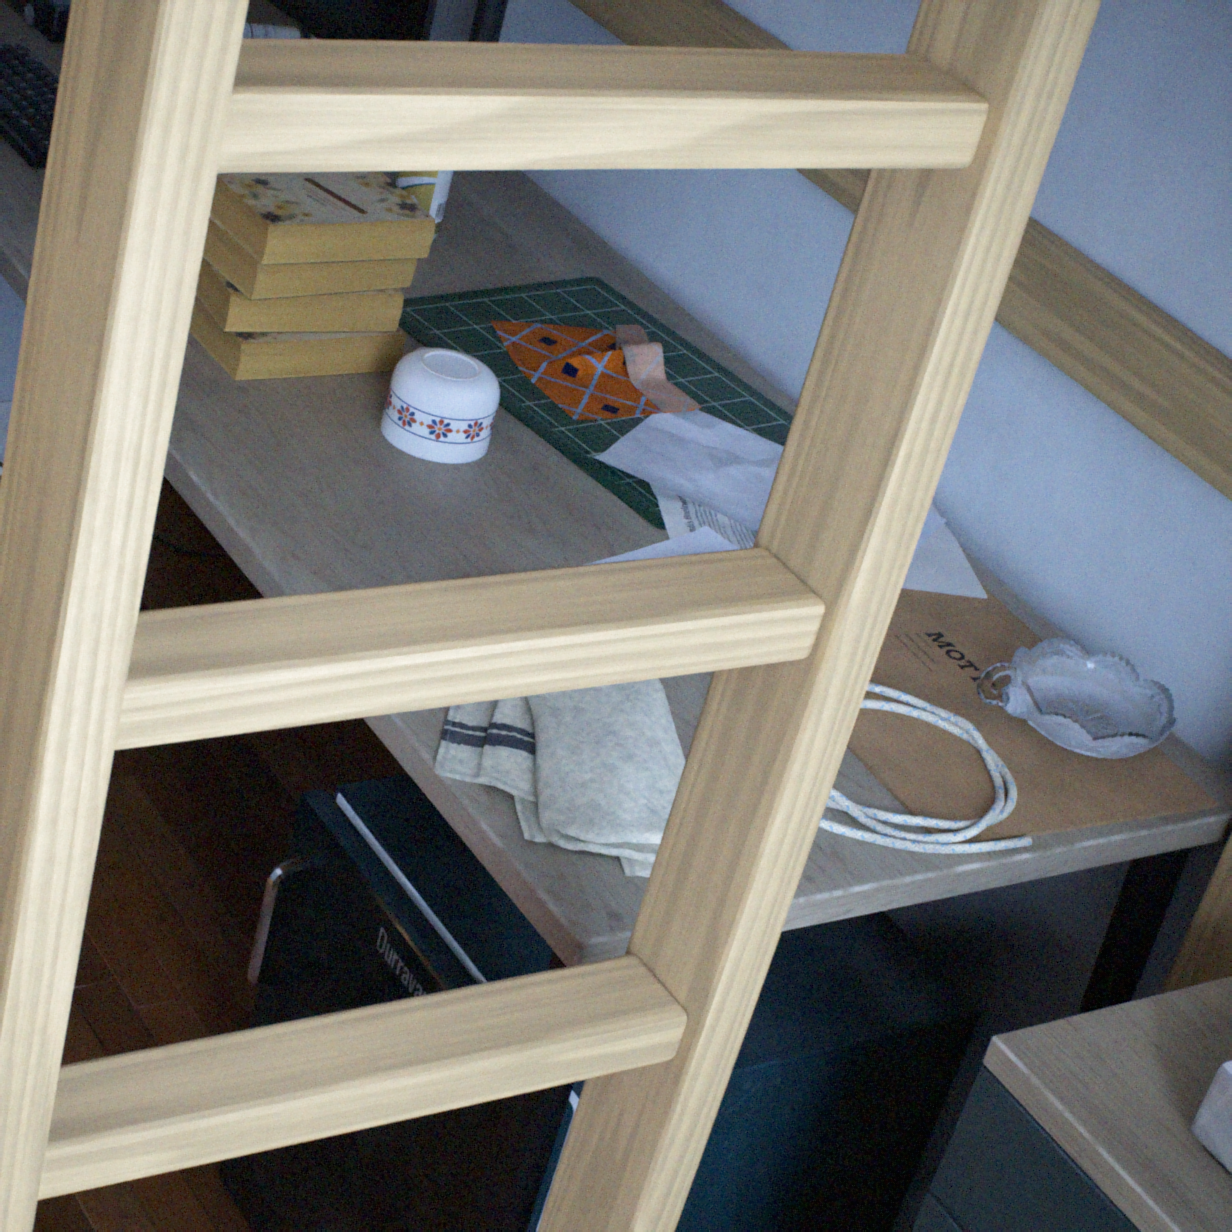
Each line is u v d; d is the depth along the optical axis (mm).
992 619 2409
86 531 1159
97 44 1086
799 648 1464
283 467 2359
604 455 2508
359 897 2328
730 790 1553
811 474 1458
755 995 1610
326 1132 1498
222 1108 1450
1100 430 2406
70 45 1109
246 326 2467
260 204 2421
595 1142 1718
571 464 2486
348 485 2357
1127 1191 1730
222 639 1290
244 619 1309
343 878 2348
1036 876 2126
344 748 3363
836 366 1429
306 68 1125
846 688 1485
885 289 1388
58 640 1190
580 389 2615
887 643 2328
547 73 1186
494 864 1965
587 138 1188
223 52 1056
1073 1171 1772
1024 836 2122
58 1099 1427
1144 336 2289
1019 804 2155
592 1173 1725
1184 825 2197
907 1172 2441
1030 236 2394
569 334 2717
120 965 2918
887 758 2169
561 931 1900
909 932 2714
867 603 1452
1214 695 2327
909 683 2279
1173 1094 1814
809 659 1478
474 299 2741
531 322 2724
